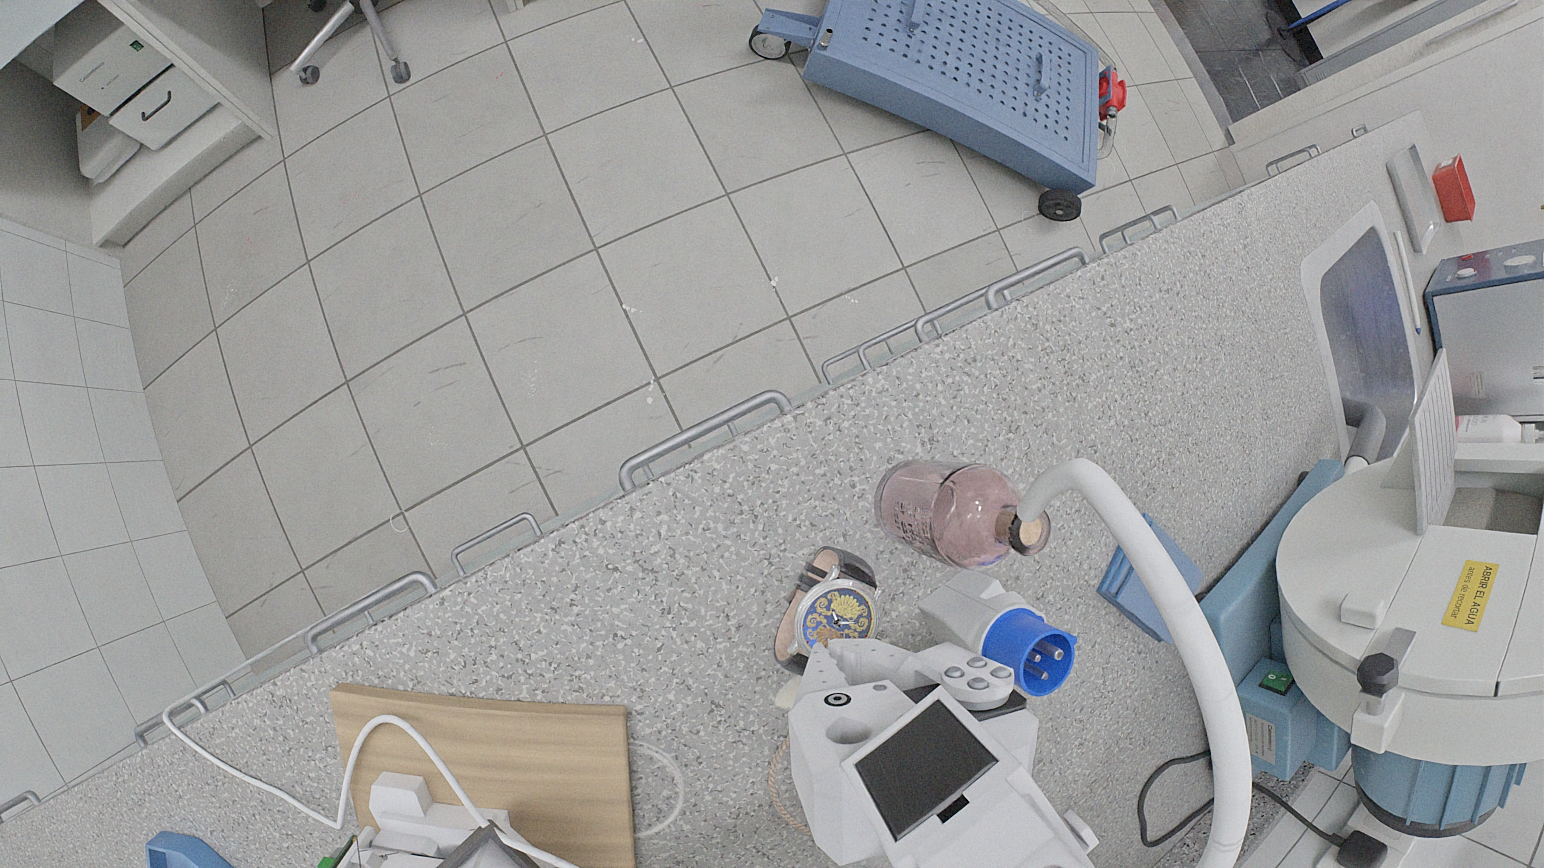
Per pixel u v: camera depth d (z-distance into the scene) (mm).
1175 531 364
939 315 558
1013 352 327
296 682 235
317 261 982
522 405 1099
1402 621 193
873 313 1263
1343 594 245
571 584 273
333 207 986
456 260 1061
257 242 939
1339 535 290
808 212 1229
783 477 296
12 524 413
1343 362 643
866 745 115
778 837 297
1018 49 1164
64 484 554
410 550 1043
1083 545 341
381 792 218
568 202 1113
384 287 1025
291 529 975
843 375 995
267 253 947
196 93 699
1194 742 381
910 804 91
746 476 292
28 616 398
